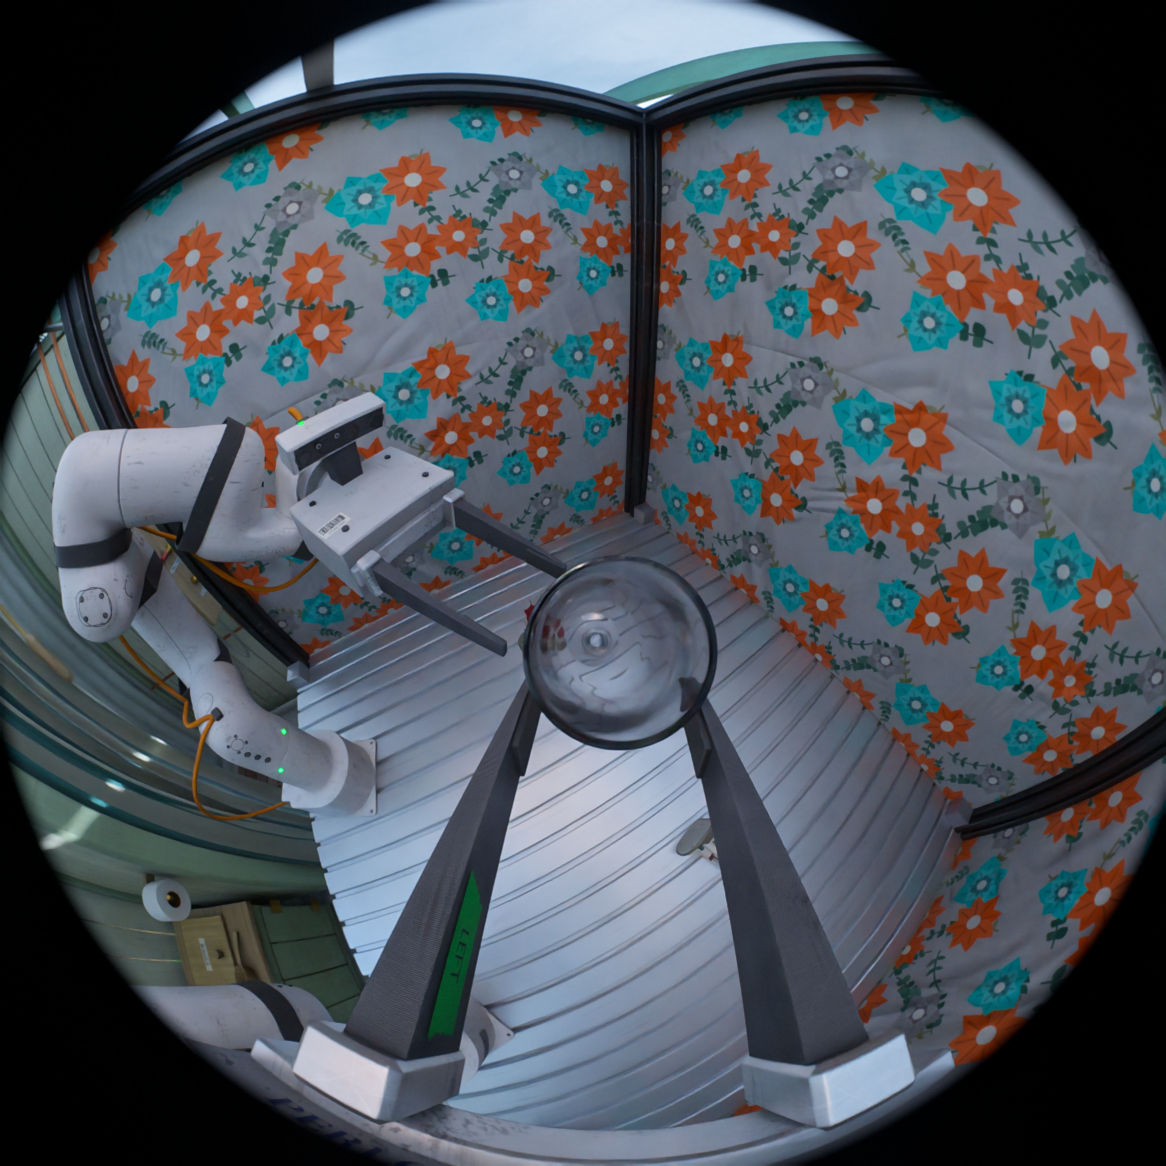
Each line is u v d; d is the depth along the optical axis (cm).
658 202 29.6
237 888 33.5
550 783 40.4
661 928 26.4
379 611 59.4
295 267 16.7
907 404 23.1
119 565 7.3
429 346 35.7
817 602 47.9
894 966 13.4
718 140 15.4
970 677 25.4
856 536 37.3
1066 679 11.3
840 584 42.6
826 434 34.7
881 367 23.5
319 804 28.9
